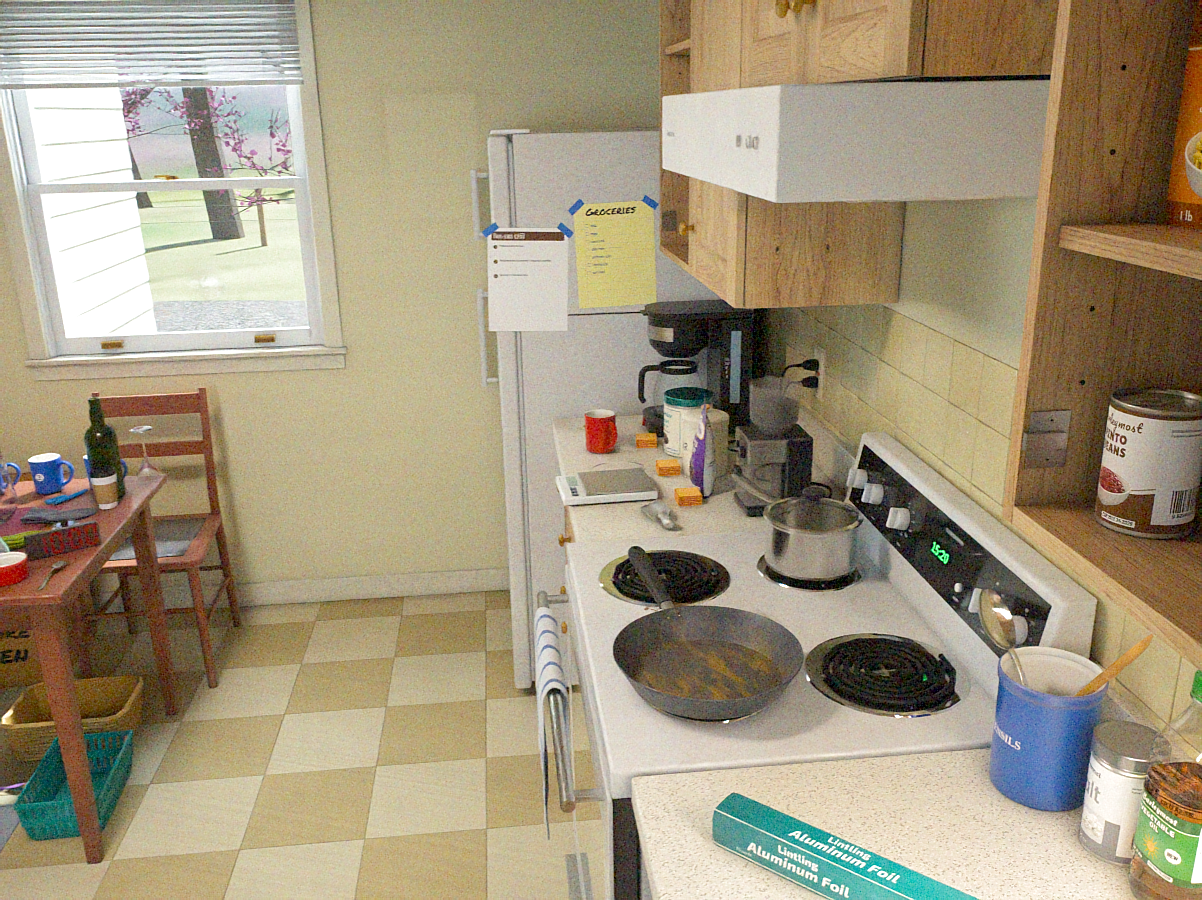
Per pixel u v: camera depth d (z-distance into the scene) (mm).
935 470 1851
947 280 1770
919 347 1894
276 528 3777
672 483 2386
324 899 2400
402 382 3661
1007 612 1335
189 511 3723
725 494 2311
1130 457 840
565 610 3115
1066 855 1182
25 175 3379
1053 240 852
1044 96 1132
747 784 1318
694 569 1923
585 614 1761
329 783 2817
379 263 3526
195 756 2949
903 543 1806
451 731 3044
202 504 3720
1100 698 1214
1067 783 1241
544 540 3038
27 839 2621
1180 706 1204
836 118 1116
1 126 3260
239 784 2821
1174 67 819
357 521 3801
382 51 3323
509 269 2785
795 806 1274
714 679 1520
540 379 2888
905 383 1968
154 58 3207
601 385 2912
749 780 1325
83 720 2899
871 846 1203
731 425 2718
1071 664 1299
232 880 2467
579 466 2513
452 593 3921
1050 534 864
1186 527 848
